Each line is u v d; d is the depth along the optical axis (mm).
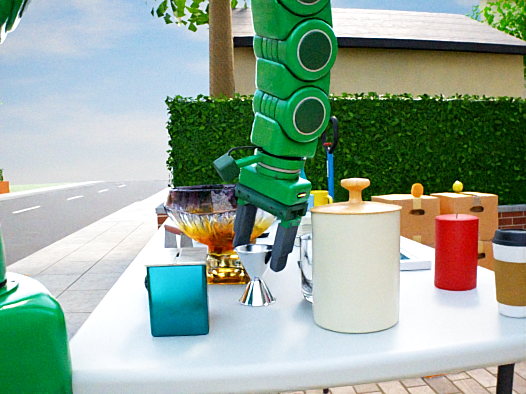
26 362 394
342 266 540
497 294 568
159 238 1339
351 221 532
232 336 553
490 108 3709
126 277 866
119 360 482
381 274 538
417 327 550
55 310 434
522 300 541
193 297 553
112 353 501
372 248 532
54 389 420
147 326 592
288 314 629
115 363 474
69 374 442
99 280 3975
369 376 475
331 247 546
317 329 566
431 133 3674
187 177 3520
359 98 3622
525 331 504
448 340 500
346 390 1898
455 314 585
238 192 681
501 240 551
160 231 1484
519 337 495
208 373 461
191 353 502
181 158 3497
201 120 3481
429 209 2582
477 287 702
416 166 3662
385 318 545
